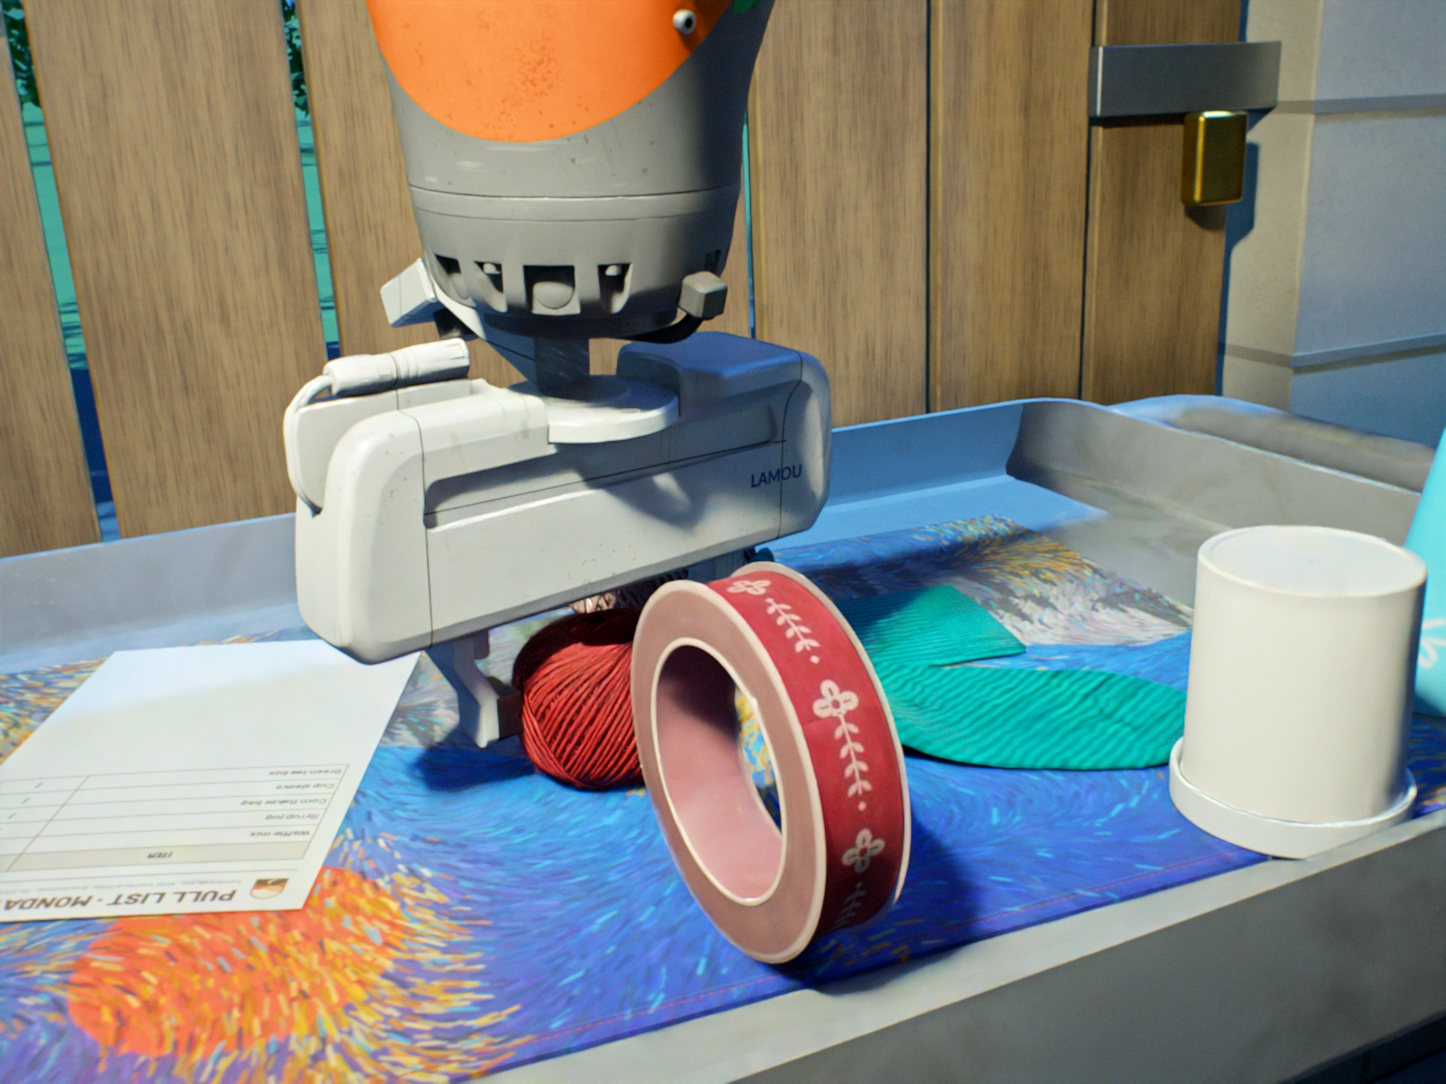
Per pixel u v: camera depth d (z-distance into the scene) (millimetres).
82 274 773
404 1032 353
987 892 403
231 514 843
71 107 749
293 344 832
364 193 826
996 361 1055
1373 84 1077
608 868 424
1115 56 1009
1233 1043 333
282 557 658
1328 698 397
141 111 764
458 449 410
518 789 475
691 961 377
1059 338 1075
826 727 330
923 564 680
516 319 421
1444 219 1150
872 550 703
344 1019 359
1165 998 317
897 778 337
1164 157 1071
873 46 941
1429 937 356
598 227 389
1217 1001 325
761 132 924
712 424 478
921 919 391
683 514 477
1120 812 443
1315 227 1091
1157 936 310
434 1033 352
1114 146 1048
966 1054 294
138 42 754
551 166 380
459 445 410
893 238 988
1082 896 398
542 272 400
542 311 404
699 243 409
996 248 1028
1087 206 1067
